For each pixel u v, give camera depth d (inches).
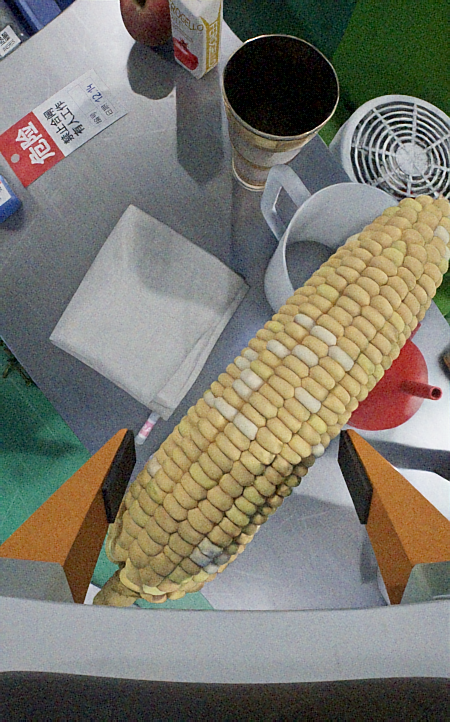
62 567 3.57
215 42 15.07
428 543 3.84
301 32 49.33
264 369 5.16
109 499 4.86
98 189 17.38
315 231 16.57
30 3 39.51
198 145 17.47
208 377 18.15
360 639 2.51
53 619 2.65
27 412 50.89
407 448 18.83
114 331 17.44
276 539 18.81
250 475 5.06
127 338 17.60
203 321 17.75
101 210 17.45
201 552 5.14
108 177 17.37
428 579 3.31
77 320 16.94
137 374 17.77
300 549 18.90
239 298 17.92
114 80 17.07
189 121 17.38
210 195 17.64
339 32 49.57
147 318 17.60
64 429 51.26
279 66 12.77
